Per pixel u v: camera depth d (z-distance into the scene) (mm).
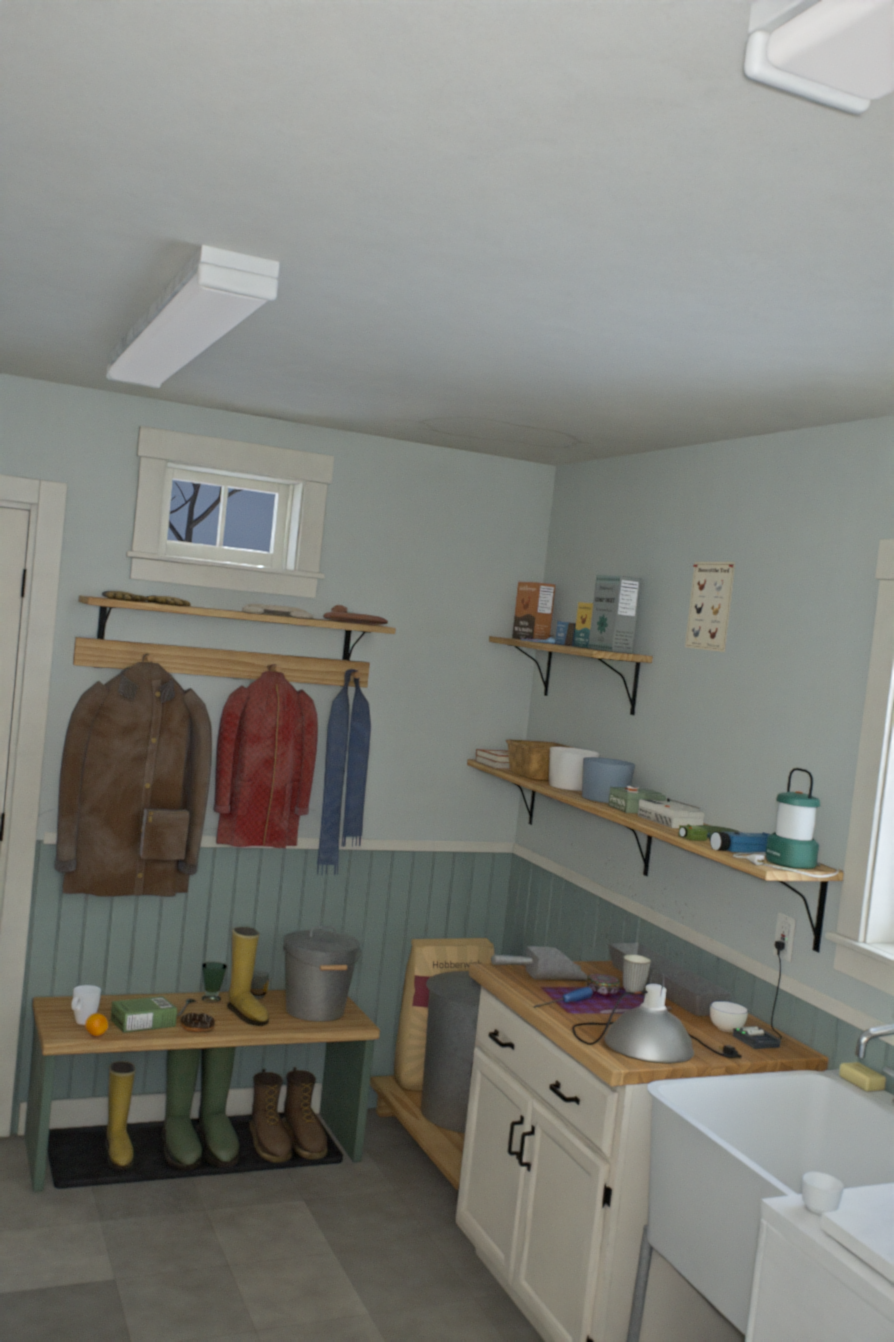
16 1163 3738
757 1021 3169
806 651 3136
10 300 2687
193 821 3908
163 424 3918
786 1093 2787
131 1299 3094
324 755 4236
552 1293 2916
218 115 1514
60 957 3937
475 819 4492
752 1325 2029
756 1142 2757
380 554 4252
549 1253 2943
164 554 4083
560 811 4263
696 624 3592
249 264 2122
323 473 4123
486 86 1350
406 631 4317
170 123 1557
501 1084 3228
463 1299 3253
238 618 3808
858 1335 1808
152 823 3826
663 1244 2560
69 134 1634
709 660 3522
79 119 1576
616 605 3750
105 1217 3477
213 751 4078
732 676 3415
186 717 3880
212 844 4096
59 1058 3964
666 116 1379
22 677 3814
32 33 1338
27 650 3797
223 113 1506
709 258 1873
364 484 4206
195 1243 3390
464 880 4497
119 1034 3668
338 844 4156
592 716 4111
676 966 3404
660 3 1134
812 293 1999
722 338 2357
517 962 3345
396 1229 3583
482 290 2194
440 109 1425
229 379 3397
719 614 3492
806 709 3119
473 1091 3379
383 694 4303
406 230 1893
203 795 3903
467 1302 3241
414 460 4272
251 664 4062
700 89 1302
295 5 1212
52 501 3787
